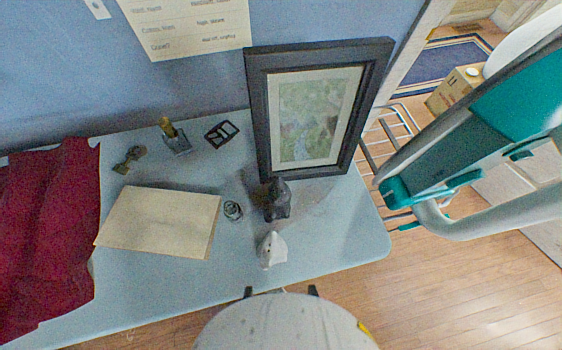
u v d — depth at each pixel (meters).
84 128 0.495
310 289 0.108
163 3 0.322
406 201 0.332
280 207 0.300
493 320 1.027
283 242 0.240
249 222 0.351
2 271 0.304
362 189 0.376
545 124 0.171
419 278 1.107
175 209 0.341
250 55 0.209
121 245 0.313
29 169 0.366
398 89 1.686
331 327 0.067
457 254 1.158
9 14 0.293
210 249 0.330
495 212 0.236
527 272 1.119
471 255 1.156
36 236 0.337
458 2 1.907
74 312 0.296
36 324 0.279
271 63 0.217
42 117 0.444
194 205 0.345
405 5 0.415
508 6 1.968
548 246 1.120
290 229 0.346
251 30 0.388
